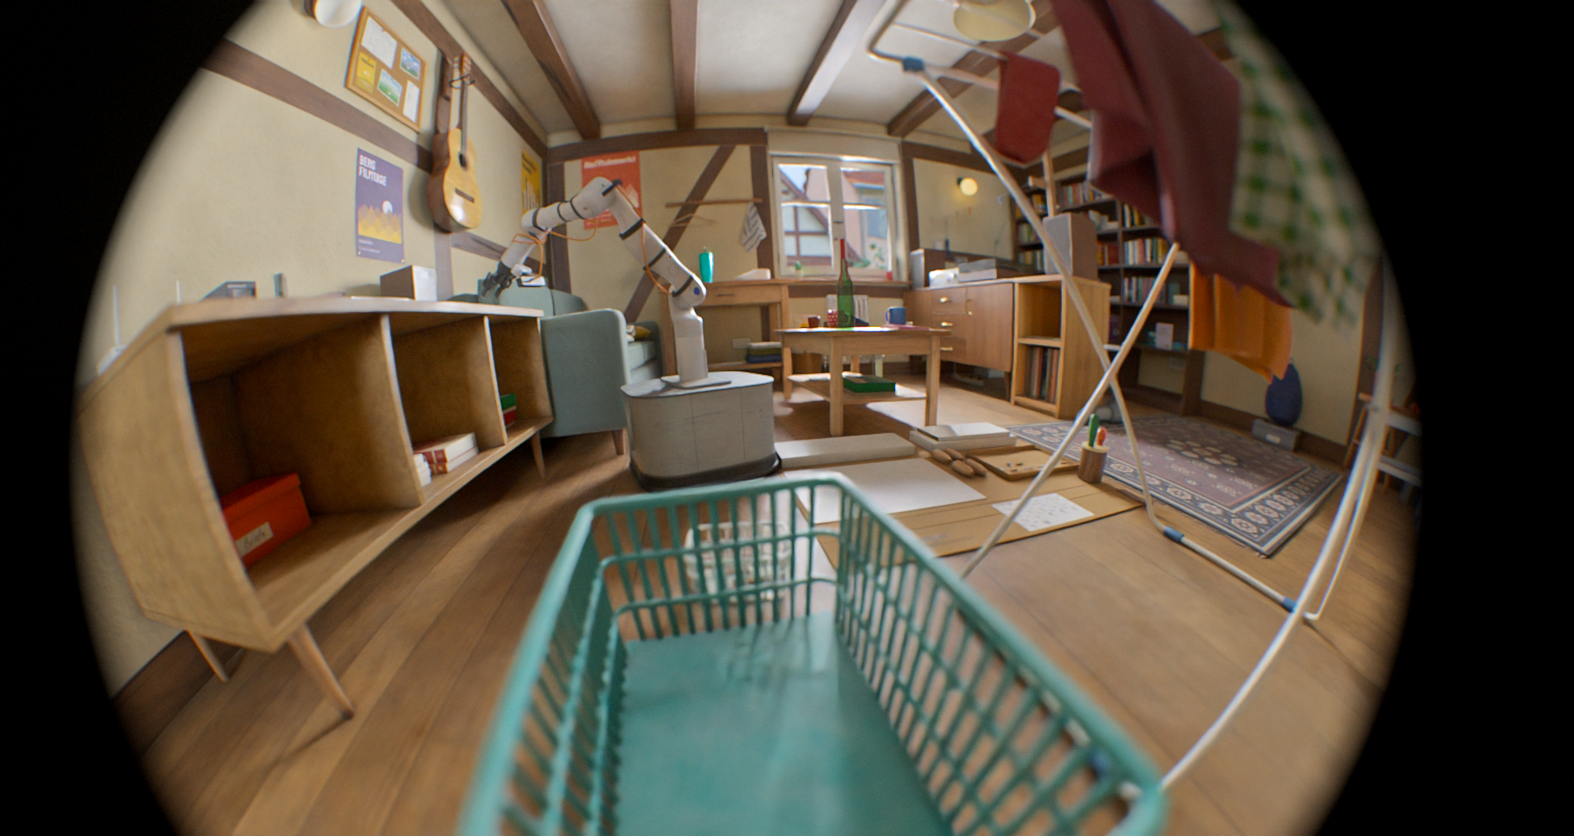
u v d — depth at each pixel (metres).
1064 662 0.478
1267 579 0.455
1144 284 2.012
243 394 0.506
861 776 0.381
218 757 0.215
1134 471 1.104
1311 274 0.123
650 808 0.356
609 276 3.092
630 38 1.600
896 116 2.678
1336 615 0.265
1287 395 1.087
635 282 3.138
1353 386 0.663
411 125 1.000
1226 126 0.170
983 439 1.452
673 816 0.347
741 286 2.767
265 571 0.397
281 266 0.601
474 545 0.966
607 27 1.456
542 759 0.242
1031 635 0.549
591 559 0.517
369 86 0.697
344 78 0.577
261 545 0.439
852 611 0.560
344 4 0.334
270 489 0.473
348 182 0.781
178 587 0.219
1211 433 1.478
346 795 0.280
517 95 1.913
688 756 0.425
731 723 0.472
